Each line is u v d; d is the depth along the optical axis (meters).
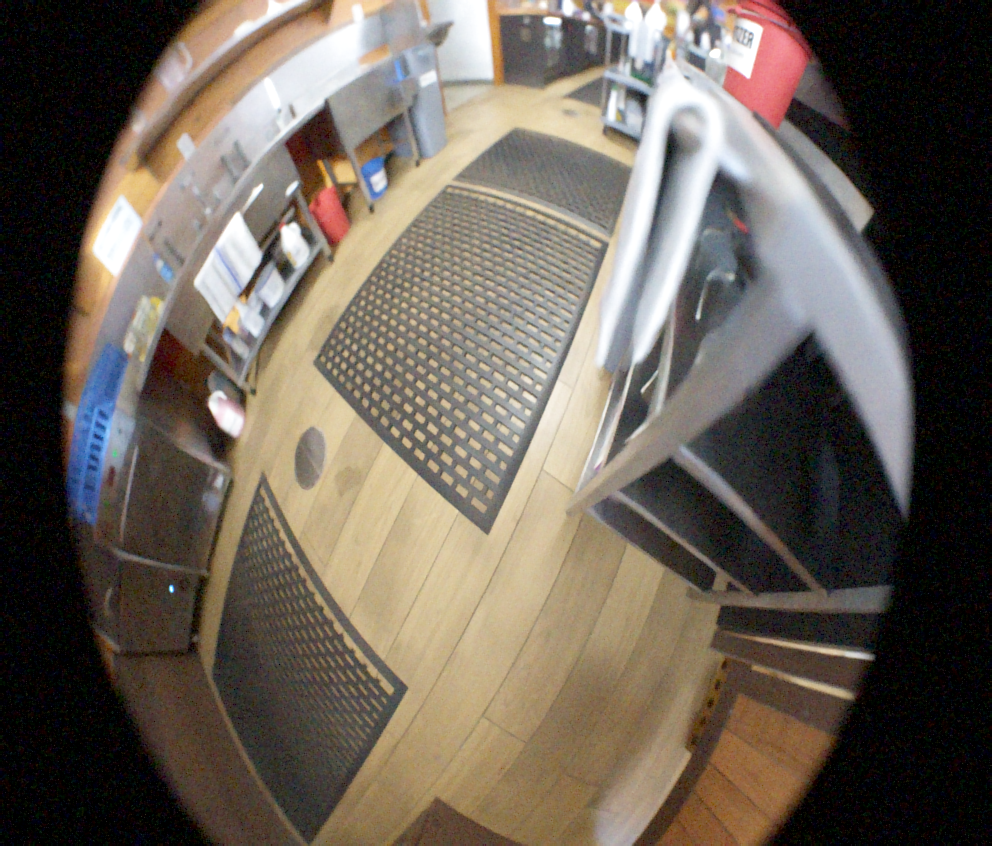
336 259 1.326
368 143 1.464
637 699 0.548
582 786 0.462
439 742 0.579
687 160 0.099
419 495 0.848
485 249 1.140
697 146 0.077
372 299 1.138
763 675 0.249
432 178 1.461
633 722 0.520
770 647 0.269
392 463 0.892
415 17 0.813
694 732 0.420
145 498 0.352
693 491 0.414
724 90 0.214
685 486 0.421
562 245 1.106
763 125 0.081
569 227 1.157
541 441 0.858
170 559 0.488
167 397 0.571
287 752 0.504
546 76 2.042
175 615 0.468
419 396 0.950
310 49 0.616
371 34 0.858
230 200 0.545
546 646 0.663
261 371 1.157
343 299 1.190
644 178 0.123
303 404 1.026
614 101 1.267
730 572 0.343
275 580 0.786
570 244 1.117
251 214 0.686
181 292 0.467
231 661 0.632
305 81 0.742
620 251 0.226
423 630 0.713
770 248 0.057
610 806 0.399
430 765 0.546
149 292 0.399
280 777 0.432
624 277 0.186
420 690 0.648
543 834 0.395
